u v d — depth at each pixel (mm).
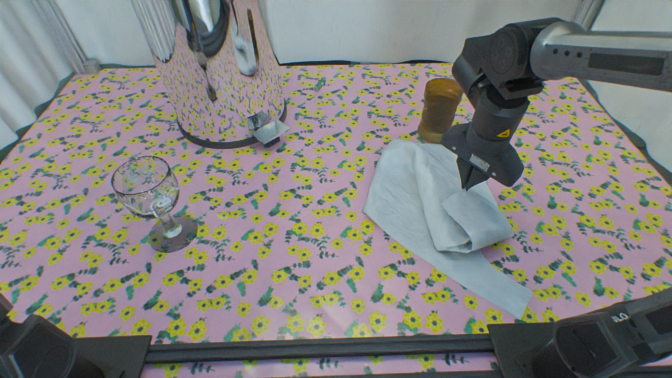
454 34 1000
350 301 574
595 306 569
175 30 621
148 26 639
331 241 649
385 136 840
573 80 993
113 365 488
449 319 555
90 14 951
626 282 596
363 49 1033
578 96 943
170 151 807
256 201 711
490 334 514
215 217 685
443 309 565
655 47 268
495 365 511
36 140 832
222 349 510
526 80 443
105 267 615
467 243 616
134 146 818
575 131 850
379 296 579
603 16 904
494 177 545
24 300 577
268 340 515
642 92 809
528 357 488
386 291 585
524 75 404
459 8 952
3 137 809
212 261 622
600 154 798
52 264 619
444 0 947
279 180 748
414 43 1033
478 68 471
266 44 715
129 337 512
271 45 734
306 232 662
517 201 710
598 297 578
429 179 668
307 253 632
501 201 710
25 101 863
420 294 582
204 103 727
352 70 1031
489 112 460
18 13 866
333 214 689
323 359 517
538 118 883
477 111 482
